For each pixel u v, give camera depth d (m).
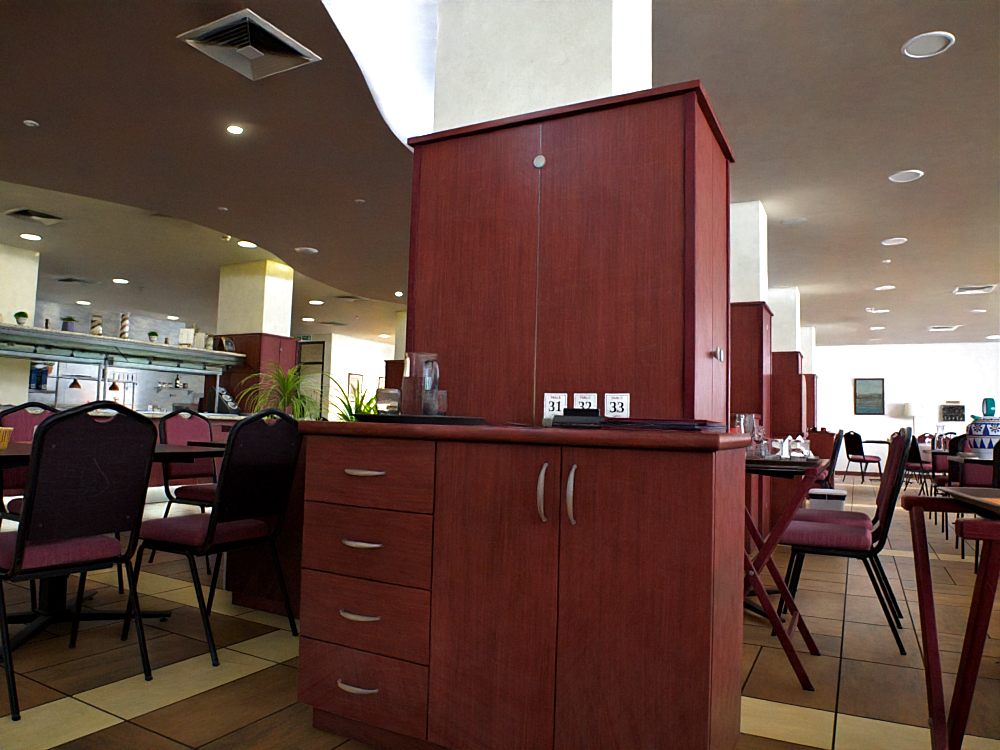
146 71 3.265
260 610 3.137
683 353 1.954
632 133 2.078
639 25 2.468
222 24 2.844
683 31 3.168
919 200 5.327
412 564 1.769
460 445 1.728
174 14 2.784
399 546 1.793
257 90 3.458
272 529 3.097
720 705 1.508
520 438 1.625
